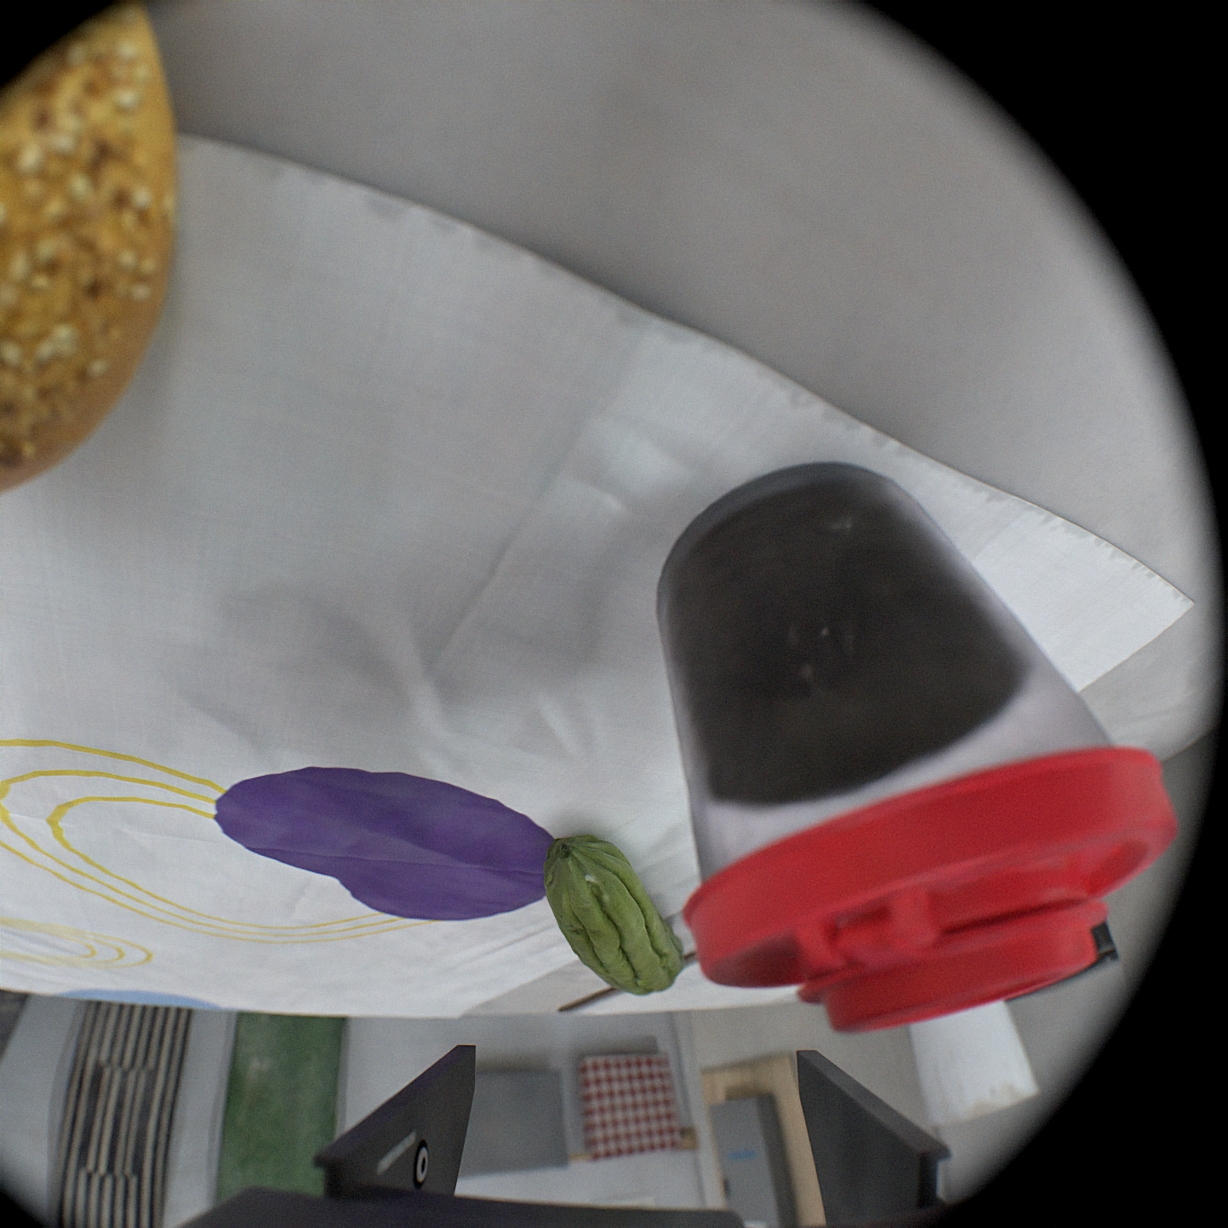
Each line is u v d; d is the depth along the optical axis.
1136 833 0.053
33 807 0.180
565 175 0.068
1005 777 0.056
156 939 0.300
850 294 0.079
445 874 0.240
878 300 0.080
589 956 0.211
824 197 0.070
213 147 0.062
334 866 0.227
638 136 0.065
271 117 0.061
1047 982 0.070
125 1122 1.010
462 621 0.124
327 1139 1.140
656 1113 1.363
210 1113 1.121
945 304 0.080
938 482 0.104
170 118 0.052
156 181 0.052
